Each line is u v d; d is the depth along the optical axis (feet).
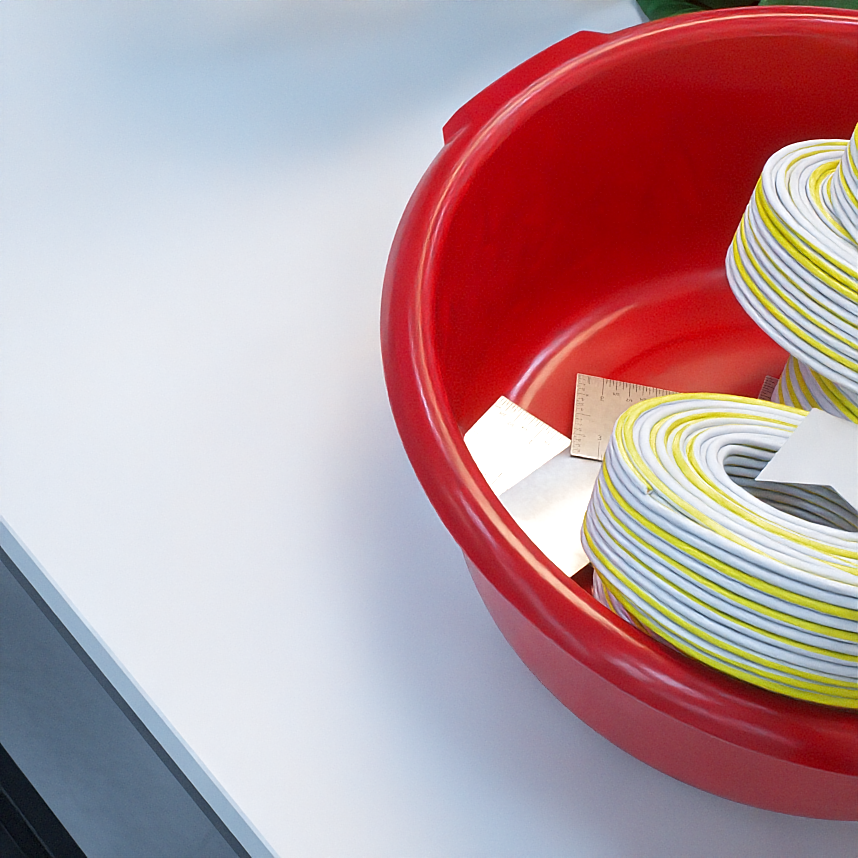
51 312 3.417
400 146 3.675
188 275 3.477
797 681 2.480
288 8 3.873
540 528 3.135
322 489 3.231
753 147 3.394
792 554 2.463
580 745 2.986
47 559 3.134
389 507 3.217
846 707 2.498
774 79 3.306
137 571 3.128
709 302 3.484
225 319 3.424
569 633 2.584
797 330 2.914
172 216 3.554
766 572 2.446
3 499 3.195
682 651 2.788
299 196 3.594
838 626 2.446
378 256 3.520
